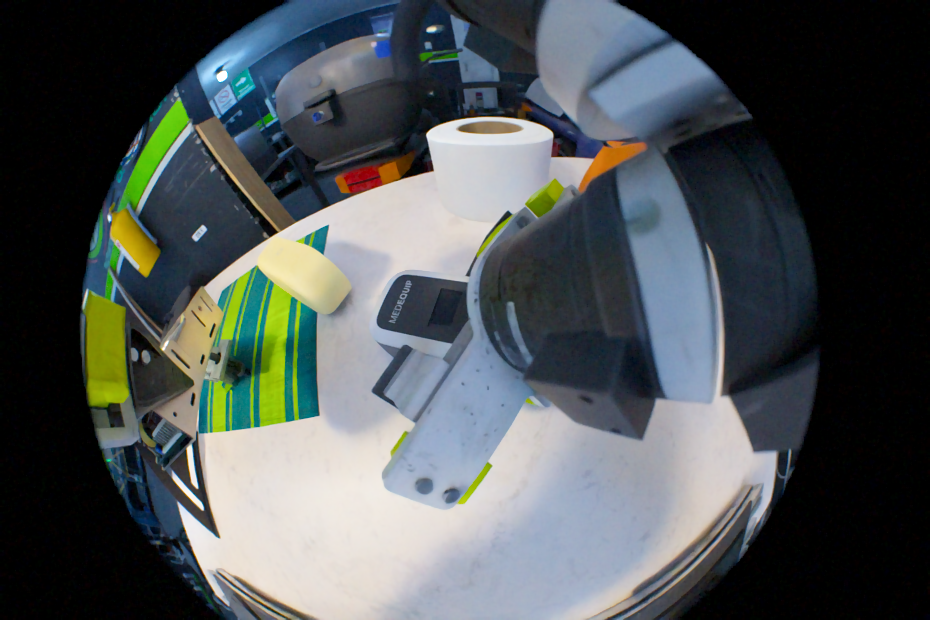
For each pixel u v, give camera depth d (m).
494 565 0.109
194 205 0.339
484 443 0.068
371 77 0.249
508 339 0.061
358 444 0.168
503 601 0.086
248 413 0.190
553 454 0.146
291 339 0.225
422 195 0.313
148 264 0.262
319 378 0.200
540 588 0.088
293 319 0.238
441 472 0.062
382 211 0.308
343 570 0.109
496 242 0.074
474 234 0.255
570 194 0.096
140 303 0.398
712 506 0.064
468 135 0.184
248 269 0.324
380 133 0.407
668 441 0.124
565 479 0.135
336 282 0.192
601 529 0.106
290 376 0.204
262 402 0.194
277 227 0.613
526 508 0.130
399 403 0.077
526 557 0.108
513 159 0.181
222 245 0.541
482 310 0.069
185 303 0.455
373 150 0.424
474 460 0.067
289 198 2.191
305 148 0.401
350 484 0.152
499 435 0.071
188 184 0.261
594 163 0.156
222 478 0.151
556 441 0.150
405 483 0.058
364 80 0.251
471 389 0.068
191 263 0.506
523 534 0.119
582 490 0.127
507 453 0.152
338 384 0.195
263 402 0.194
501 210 0.242
